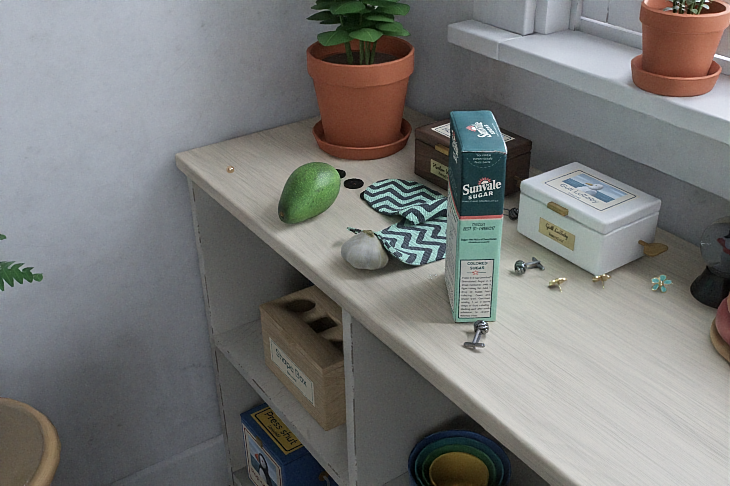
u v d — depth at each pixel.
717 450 0.628
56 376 1.182
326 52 1.125
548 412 0.668
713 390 0.687
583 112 0.968
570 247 0.848
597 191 0.857
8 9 0.948
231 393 1.328
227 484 1.452
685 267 0.852
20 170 1.032
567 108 0.987
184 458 1.368
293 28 1.169
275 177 1.052
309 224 0.944
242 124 1.186
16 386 1.152
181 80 1.105
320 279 0.856
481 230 0.722
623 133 0.928
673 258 0.867
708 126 0.786
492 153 0.685
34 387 1.169
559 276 0.841
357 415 0.917
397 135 1.115
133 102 1.079
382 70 1.024
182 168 1.111
